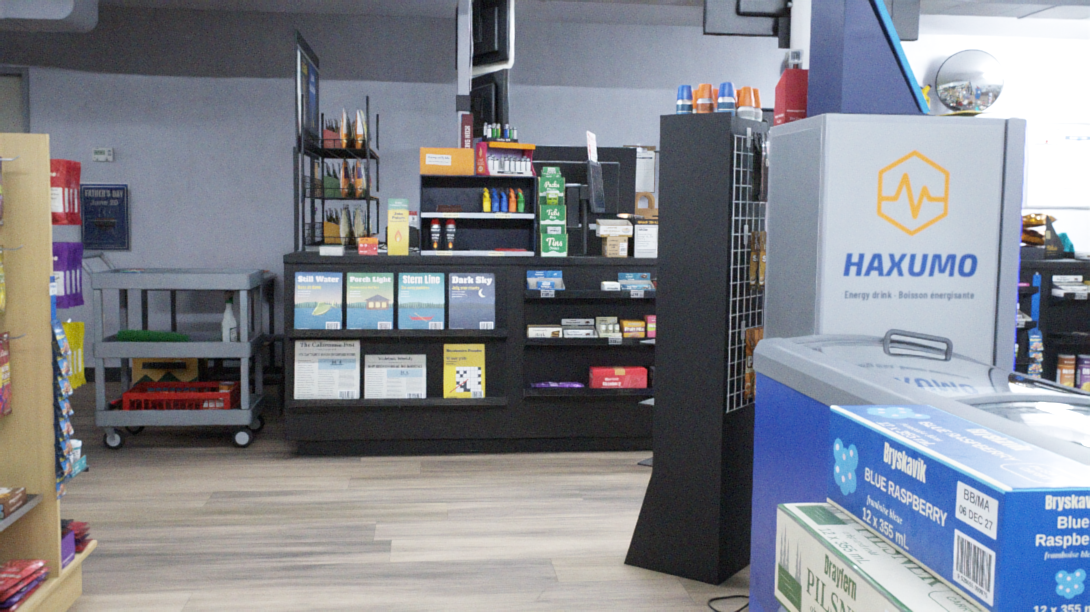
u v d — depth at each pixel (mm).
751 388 3205
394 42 6888
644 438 5074
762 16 3370
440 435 4907
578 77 7049
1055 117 7467
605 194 5311
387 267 4804
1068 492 925
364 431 4863
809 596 1199
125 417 4908
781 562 1294
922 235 2577
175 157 6793
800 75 2826
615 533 3755
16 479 2779
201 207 6840
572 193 5249
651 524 3359
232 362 6953
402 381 4808
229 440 5183
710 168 3159
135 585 3178
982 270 2603
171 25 6718
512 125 7026
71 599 3014
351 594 3126
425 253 4827
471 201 5051
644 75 7099
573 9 6572
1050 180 7492
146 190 6791
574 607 3046
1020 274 5166
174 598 3076
